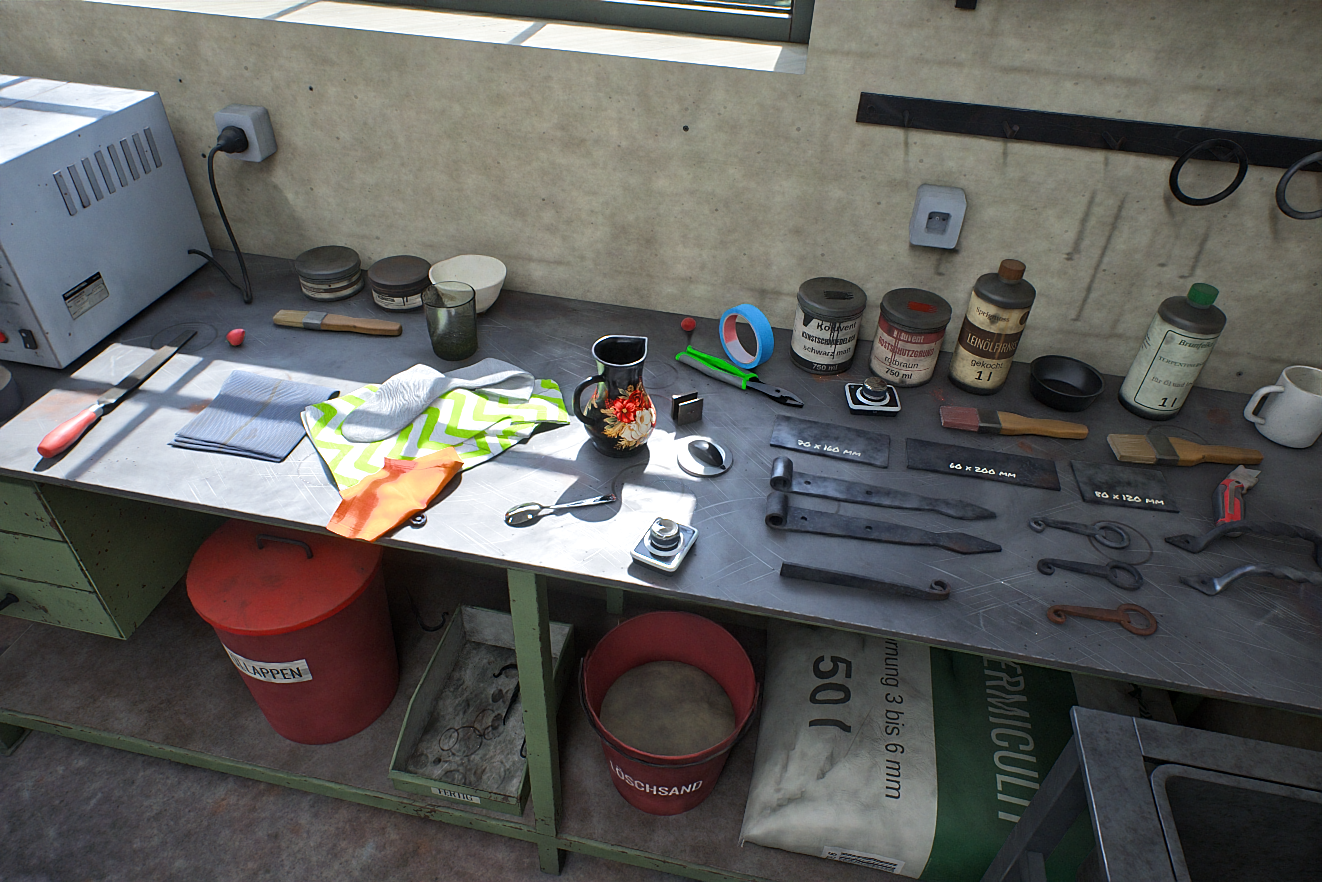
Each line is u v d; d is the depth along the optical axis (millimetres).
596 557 985
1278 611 966
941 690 1497
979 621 936
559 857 1525
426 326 1358
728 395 1247
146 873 1539
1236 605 970
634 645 1539
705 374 1287
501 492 1064
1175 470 1156
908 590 955
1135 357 1324
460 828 1628
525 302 1430
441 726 1610
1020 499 1096
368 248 1482
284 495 1043
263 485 1055
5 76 1312
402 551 1992
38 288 1139
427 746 1577
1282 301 1225
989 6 1069
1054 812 929
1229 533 1047
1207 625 945
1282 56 1040
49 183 1131
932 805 1340
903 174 1220
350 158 1380
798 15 1263
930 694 1490
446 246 1447
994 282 1192
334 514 1000
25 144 1106
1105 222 1205
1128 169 1156
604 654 1482
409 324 1360
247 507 1024
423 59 1254
